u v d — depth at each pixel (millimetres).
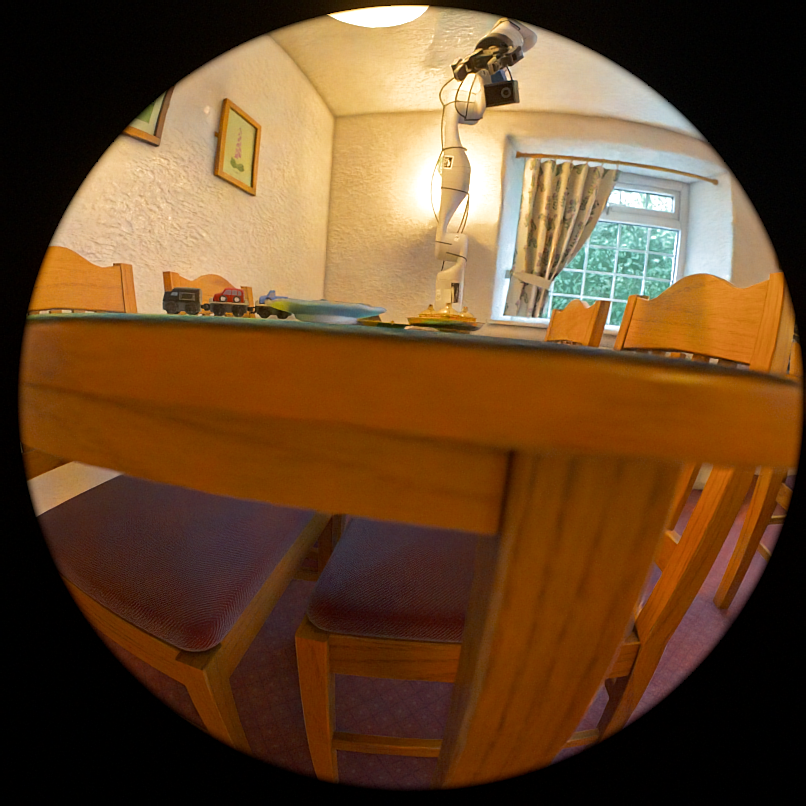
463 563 418
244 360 82
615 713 367
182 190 1144
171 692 556
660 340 477
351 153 2204
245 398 84
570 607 119
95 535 381
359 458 123
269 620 806
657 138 1804
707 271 2032
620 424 75
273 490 129
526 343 72
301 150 1869
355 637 346
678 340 434
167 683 575
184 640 292
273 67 1447
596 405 75
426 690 663
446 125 948
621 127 1841
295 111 1727
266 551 427
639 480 107
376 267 2320
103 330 86
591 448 77
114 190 879
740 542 846
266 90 1450
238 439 127
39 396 137
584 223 2052
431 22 1263
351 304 369
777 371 270
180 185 1130
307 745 518
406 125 2103
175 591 329
